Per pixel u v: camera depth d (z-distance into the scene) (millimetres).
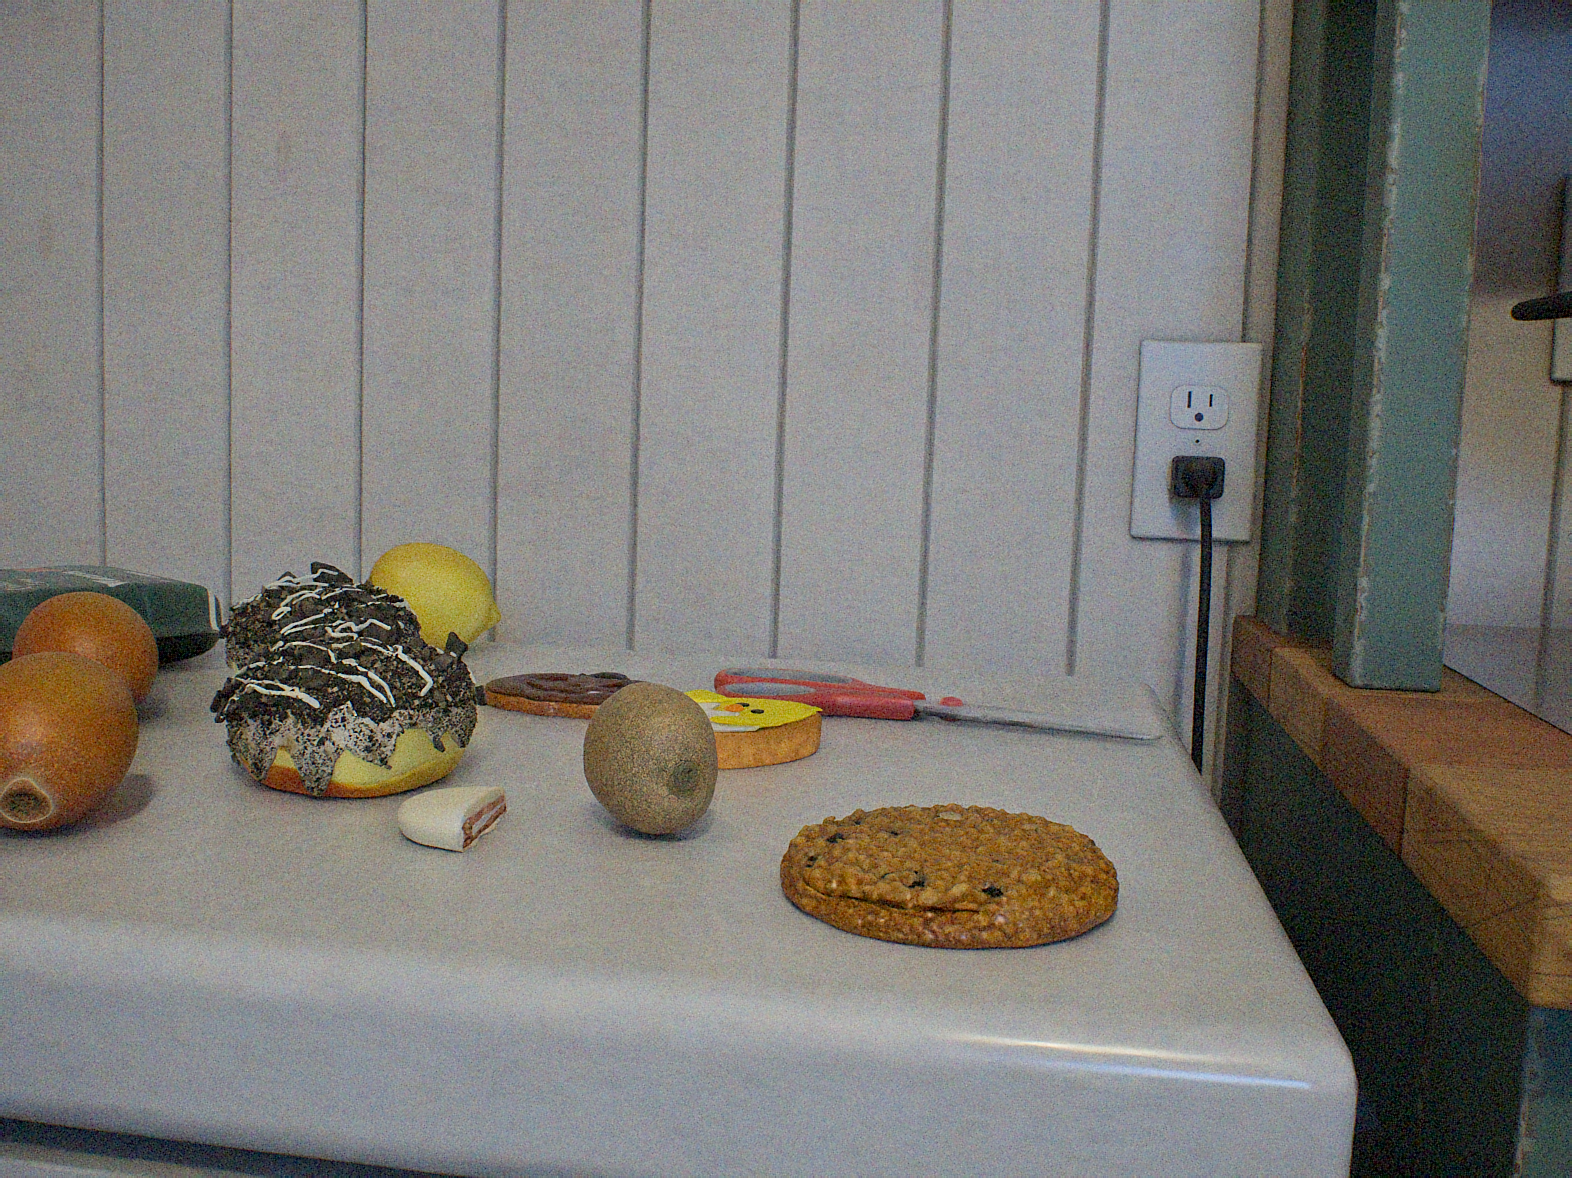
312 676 503
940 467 891
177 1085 372
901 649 906
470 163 913
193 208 942
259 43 924
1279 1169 334
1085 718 699
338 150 924
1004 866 408
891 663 908
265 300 941
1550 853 384
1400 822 496
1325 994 639
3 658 679
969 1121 343
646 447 916
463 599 796
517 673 764
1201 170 852
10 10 947
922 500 895
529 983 361
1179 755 632
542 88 902
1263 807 811
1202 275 858
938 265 881
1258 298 855
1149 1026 344
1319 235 761
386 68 915
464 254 920
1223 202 852
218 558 964
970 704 681
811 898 406
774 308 896
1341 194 757
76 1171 384
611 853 460
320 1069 366
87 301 959
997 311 877
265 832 467
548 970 365
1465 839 425
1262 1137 334
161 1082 373
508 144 909
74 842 448
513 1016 358
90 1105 377
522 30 900
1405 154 602
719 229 895
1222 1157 335
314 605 658
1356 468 635
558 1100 357
